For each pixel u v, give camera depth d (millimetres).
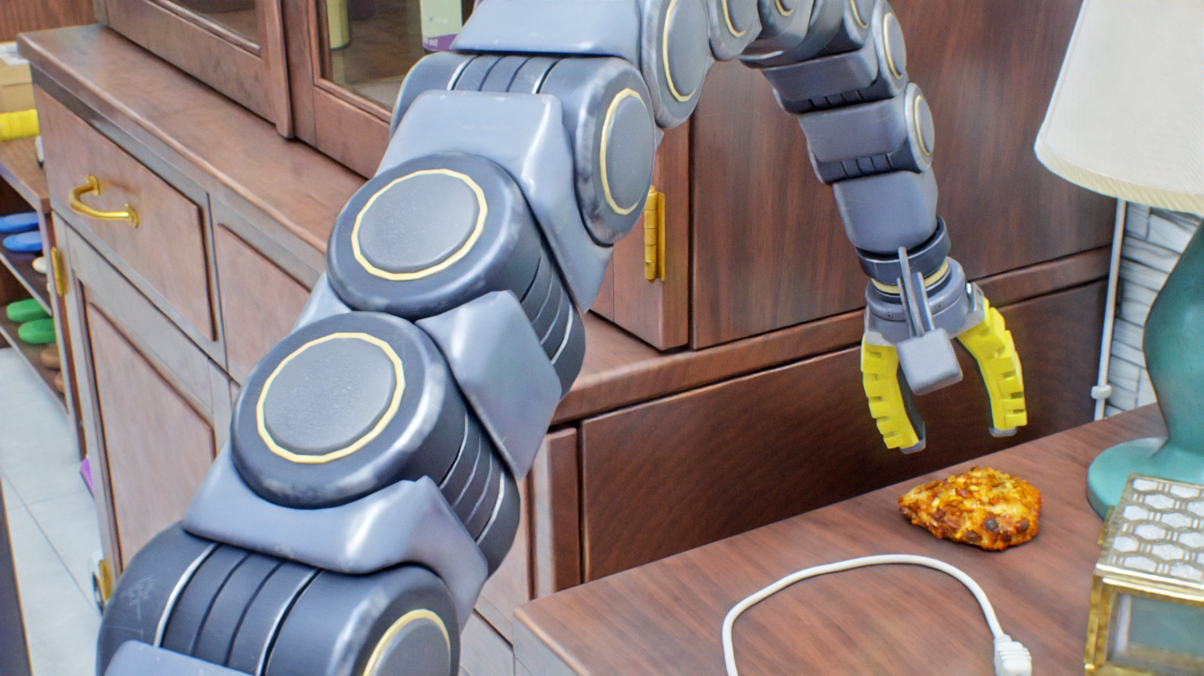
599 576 987
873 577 899
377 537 402
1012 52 1020
